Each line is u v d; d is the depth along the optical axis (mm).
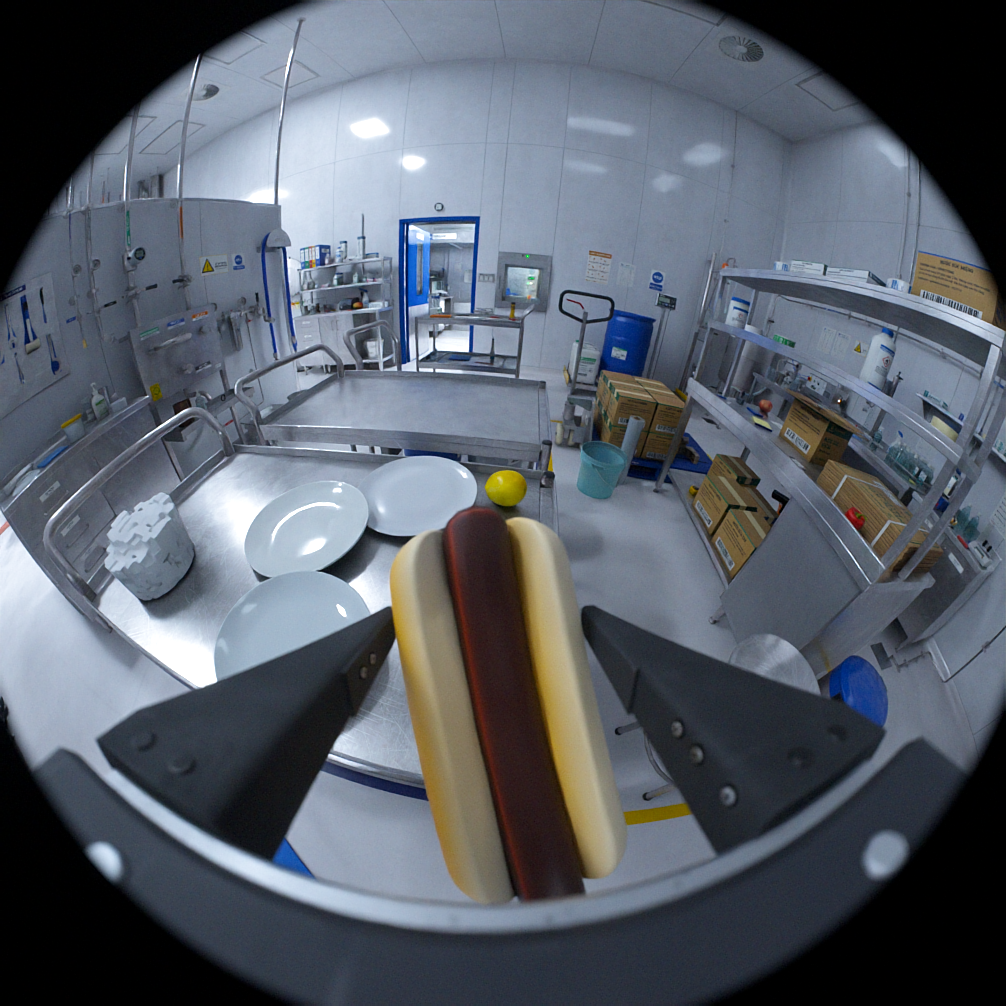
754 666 530
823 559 693
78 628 702
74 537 617
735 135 1587
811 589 723
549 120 2050
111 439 807
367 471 582
